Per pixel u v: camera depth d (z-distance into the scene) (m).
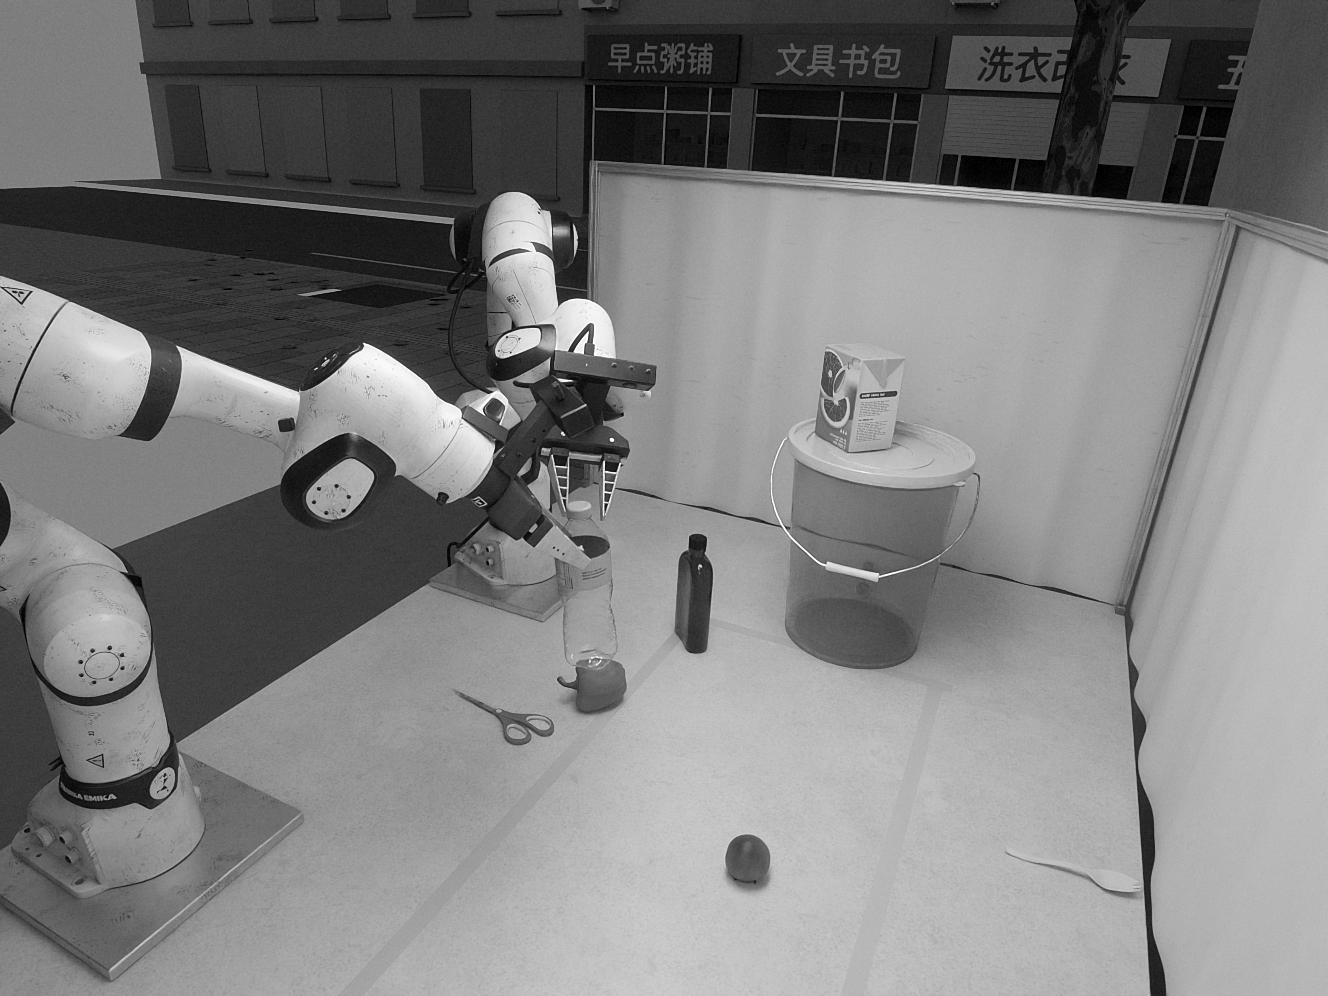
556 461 1.053
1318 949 0.578
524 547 1.666
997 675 1.501
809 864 1.081
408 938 0.949
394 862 1.049
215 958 0.910
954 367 1.751
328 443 0.777
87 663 0.807
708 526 2.026
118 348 0.703
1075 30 5.484
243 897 0.986
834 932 0.987
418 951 0.935
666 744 1.286
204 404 0.826
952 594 1.773
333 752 1.228
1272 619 0.850
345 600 3.204
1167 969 0.944
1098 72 5.419
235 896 0.987
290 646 2.902
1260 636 0.879
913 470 1.390
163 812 0.986
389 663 1.442
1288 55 1.918
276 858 1.043
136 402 0.726
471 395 1.559
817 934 0.983
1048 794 1.222
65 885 0.954
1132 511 1.692
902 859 1.096
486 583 1.681
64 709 0.874
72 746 0.908
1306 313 0.963
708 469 2.096
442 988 0.895
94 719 0.891
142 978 0.882
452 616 1.592
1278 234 1.051
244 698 2.625
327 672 1.408
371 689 1.372
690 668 1.476
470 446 0.832
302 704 1.326
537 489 1.635
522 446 0.879
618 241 1.986
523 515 0.861
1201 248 1.501
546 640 1.534
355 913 0.976
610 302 2.050
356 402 0.768
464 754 1.241
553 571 1.724
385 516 3.913
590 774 1.216
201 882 0.981
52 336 0.670
